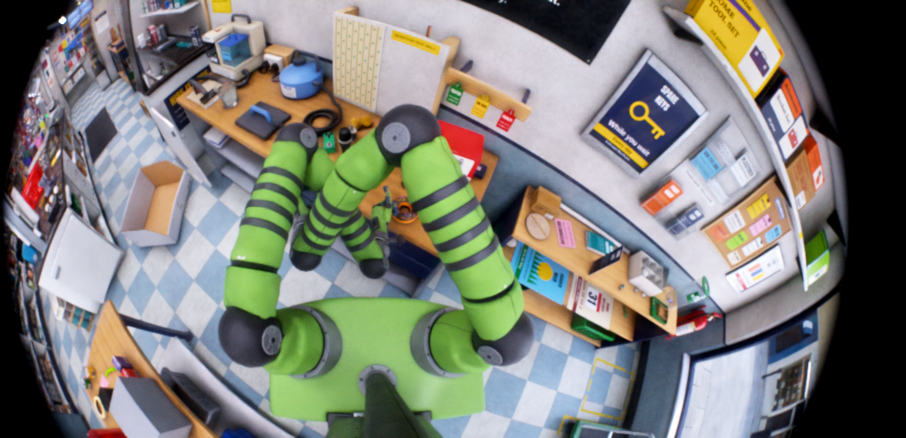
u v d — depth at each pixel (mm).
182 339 1156
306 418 454
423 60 862
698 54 395
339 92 1163
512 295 401
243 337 320
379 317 606
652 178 857
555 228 1177
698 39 298
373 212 801
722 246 777
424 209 387
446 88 1055
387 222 796
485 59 871
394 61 912
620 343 1503
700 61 406
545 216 1189
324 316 550
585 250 1161
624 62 606
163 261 1331
